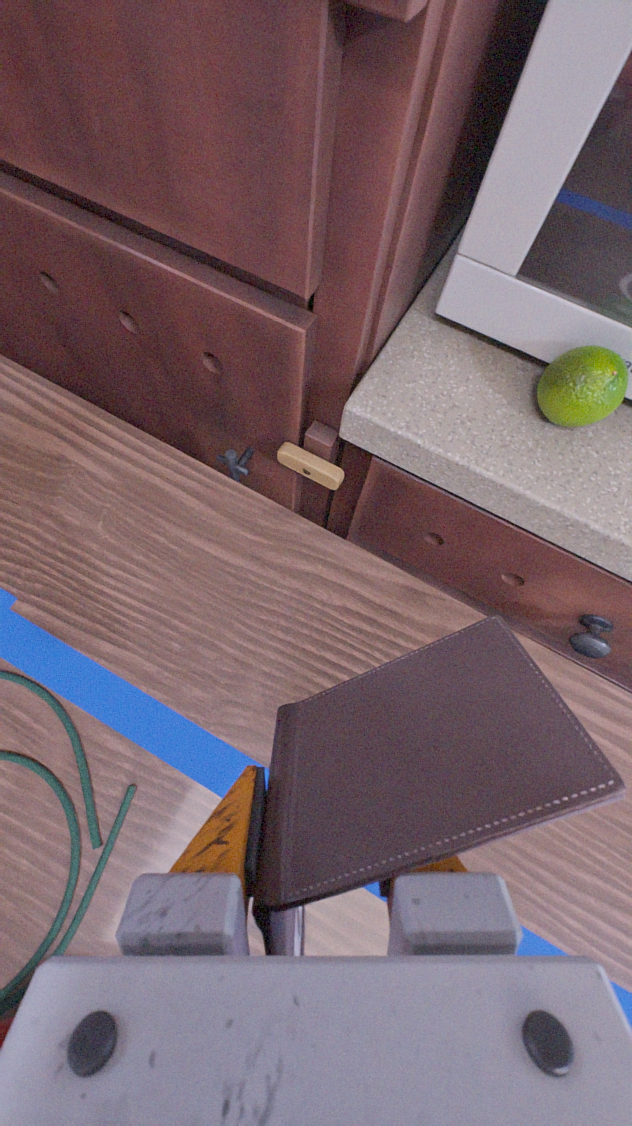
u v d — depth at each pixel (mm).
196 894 84
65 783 284
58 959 69
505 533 387
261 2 182
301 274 276
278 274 284
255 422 436
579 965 67
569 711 96
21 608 322
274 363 354
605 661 483
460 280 330
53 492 358
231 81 210
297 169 227
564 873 285
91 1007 64
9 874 265
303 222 249
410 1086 57
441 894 84
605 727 320
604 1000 64
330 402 390
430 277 400
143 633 322
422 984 66
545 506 322
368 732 122
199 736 299
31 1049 60
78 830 273
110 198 300
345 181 240
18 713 297
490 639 128
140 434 383
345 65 201
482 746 101
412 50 186
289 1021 62
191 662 317
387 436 344
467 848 85
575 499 322
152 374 457
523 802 86
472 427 340
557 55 220
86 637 318
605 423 350
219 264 327
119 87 237
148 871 270
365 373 370
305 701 149
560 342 332
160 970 67
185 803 284
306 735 134
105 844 270
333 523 577
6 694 301
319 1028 61
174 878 87
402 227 264
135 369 465
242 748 298
